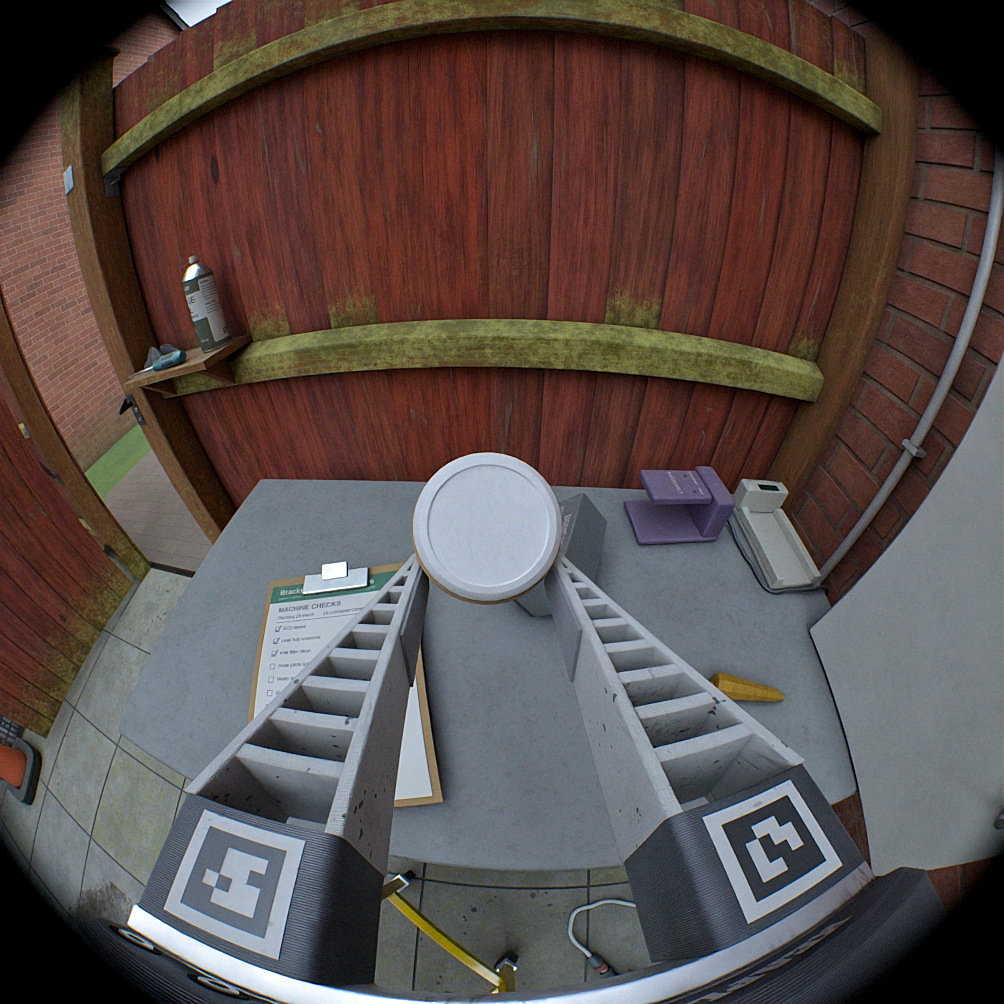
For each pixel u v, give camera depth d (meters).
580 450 0.767
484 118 0.343
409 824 0.266
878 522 0.433
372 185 0.412
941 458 0.289
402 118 0.335
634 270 0.501
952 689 0.141
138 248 0.395
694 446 0.732
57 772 0.425
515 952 0.444
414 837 0.256
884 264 0.303
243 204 0.399
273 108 0.280
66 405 1.759
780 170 0.321
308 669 0.064
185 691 0.334
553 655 0.421
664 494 0.505
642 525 0.568
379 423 0.740
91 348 1.928
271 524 0.585
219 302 0.486
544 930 0.496
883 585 0.275
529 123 0.345
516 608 0.473
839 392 0.490
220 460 0.820
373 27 0.185
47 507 0.694
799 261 0.425
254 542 0.551
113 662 0.907
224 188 0.366
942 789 0.101
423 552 0.098
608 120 0.330
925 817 0.102
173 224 0.387
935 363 0.273
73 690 0.730
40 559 0.652
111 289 0.381
